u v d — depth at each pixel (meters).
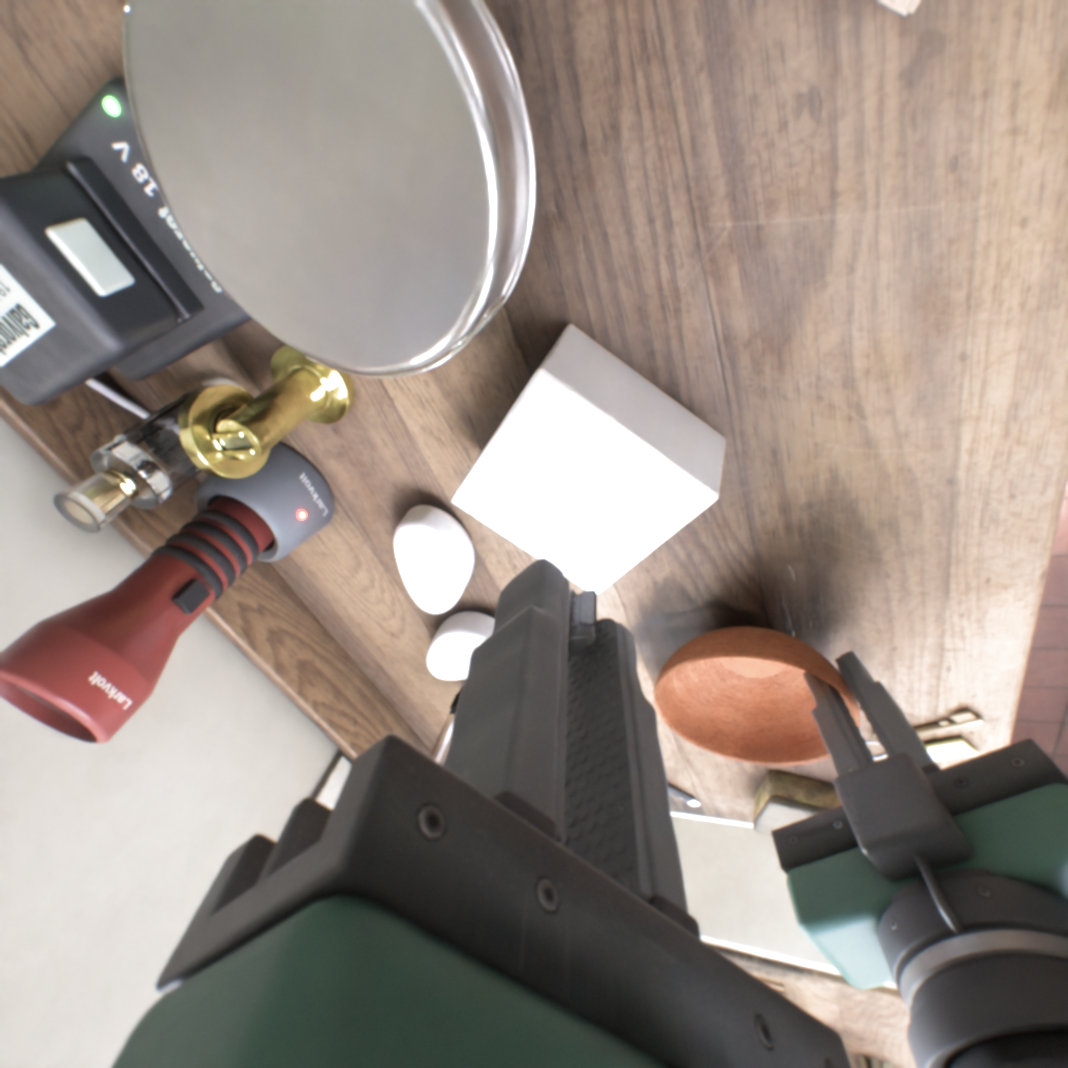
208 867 0.456
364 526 0.430
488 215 0.185
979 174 0.194
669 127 0.211
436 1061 0.053
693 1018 0.082
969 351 0.230
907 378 0.244
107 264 0.255
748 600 0.359
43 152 0.299
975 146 0.189
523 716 0.116
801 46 0.186
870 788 0.221
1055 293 0.209
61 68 0.266
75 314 0.250
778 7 0.182
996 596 0.302
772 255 0.228
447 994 0.058
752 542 0.328
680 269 0.242
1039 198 0.193
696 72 0.198
